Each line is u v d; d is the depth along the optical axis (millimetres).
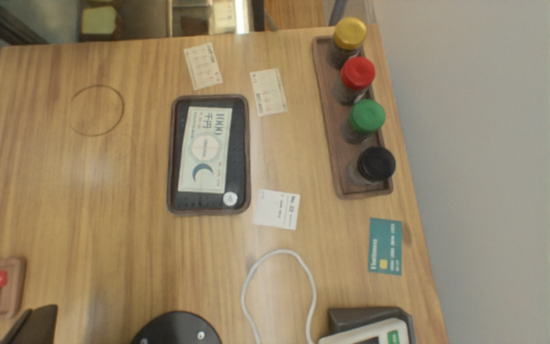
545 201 252
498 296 311
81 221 369
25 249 361
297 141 399
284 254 362
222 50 435
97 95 414
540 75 250
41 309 235
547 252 253
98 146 395
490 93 303
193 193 375
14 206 374
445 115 377
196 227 369
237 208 370
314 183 385
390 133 404
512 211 285
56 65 425
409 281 355
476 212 333
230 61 430
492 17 296
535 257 265
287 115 409
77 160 390
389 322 309
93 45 435
